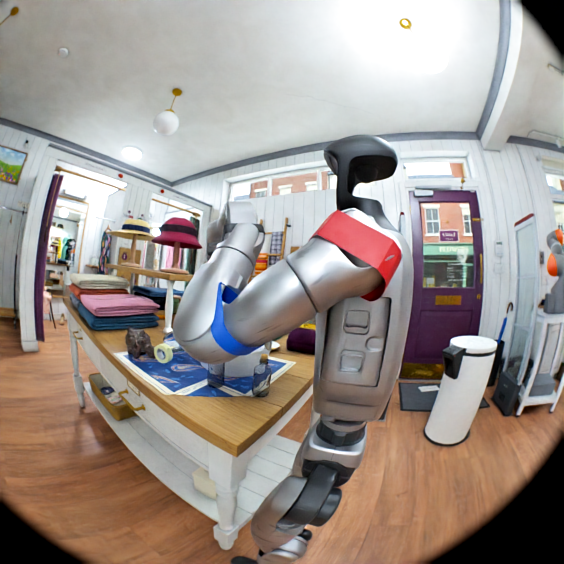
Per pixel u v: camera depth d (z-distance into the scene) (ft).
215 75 5.317
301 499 0.579
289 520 0.509
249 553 0.678
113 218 9.356
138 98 6.036
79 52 3.249
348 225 0.660
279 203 9.513
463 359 2.507
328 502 0.540
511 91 1.885
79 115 6.224
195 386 1.432
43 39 2.037
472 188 5.161
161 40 3.756
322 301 0.620
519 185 3.862
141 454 1.924
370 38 3.266
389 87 4.742
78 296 2.736
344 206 1.141
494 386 3.124
